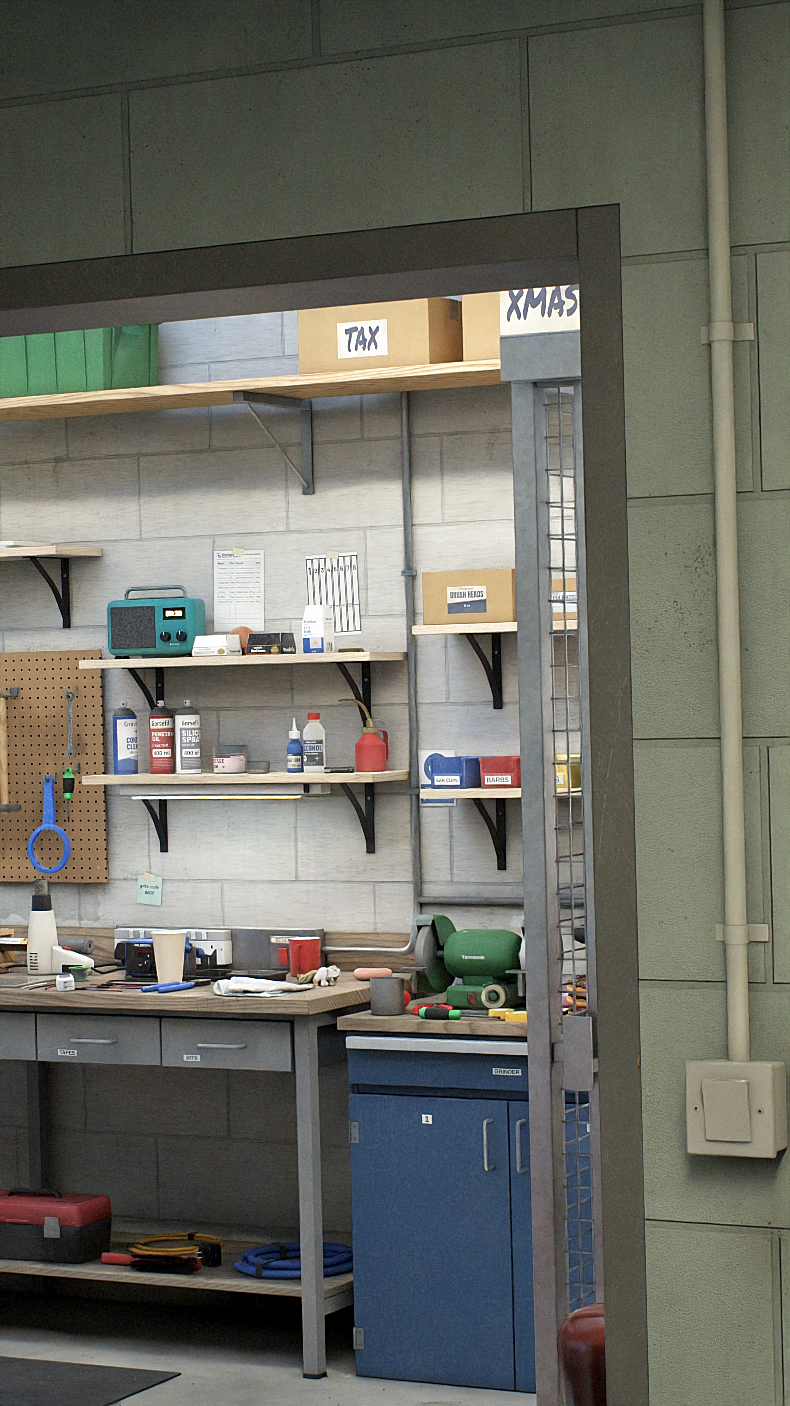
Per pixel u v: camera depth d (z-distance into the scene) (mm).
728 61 2805
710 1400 2841
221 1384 7173
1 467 8302
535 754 4678
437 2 2945
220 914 8003
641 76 2846
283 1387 7127
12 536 8290
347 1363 7360
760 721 2804
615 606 2870
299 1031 7202
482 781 7429
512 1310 7022
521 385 4676
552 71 2889
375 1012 7212
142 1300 8144
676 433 2837
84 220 3142
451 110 2940
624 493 2863
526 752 4685
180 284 3089
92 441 8161
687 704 2838
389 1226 7167
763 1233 2813
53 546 7960
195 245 3080
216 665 7908
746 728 2811
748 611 2807
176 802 8060
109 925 8168
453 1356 7095
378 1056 7172
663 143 2837
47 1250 7685
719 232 2786
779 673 2794
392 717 7750
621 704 2869
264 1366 7351
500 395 7587
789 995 2796
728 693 2791
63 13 3149
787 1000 2797
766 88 2788
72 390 7780
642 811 2861
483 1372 7059
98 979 7759
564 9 2882
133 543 8106
